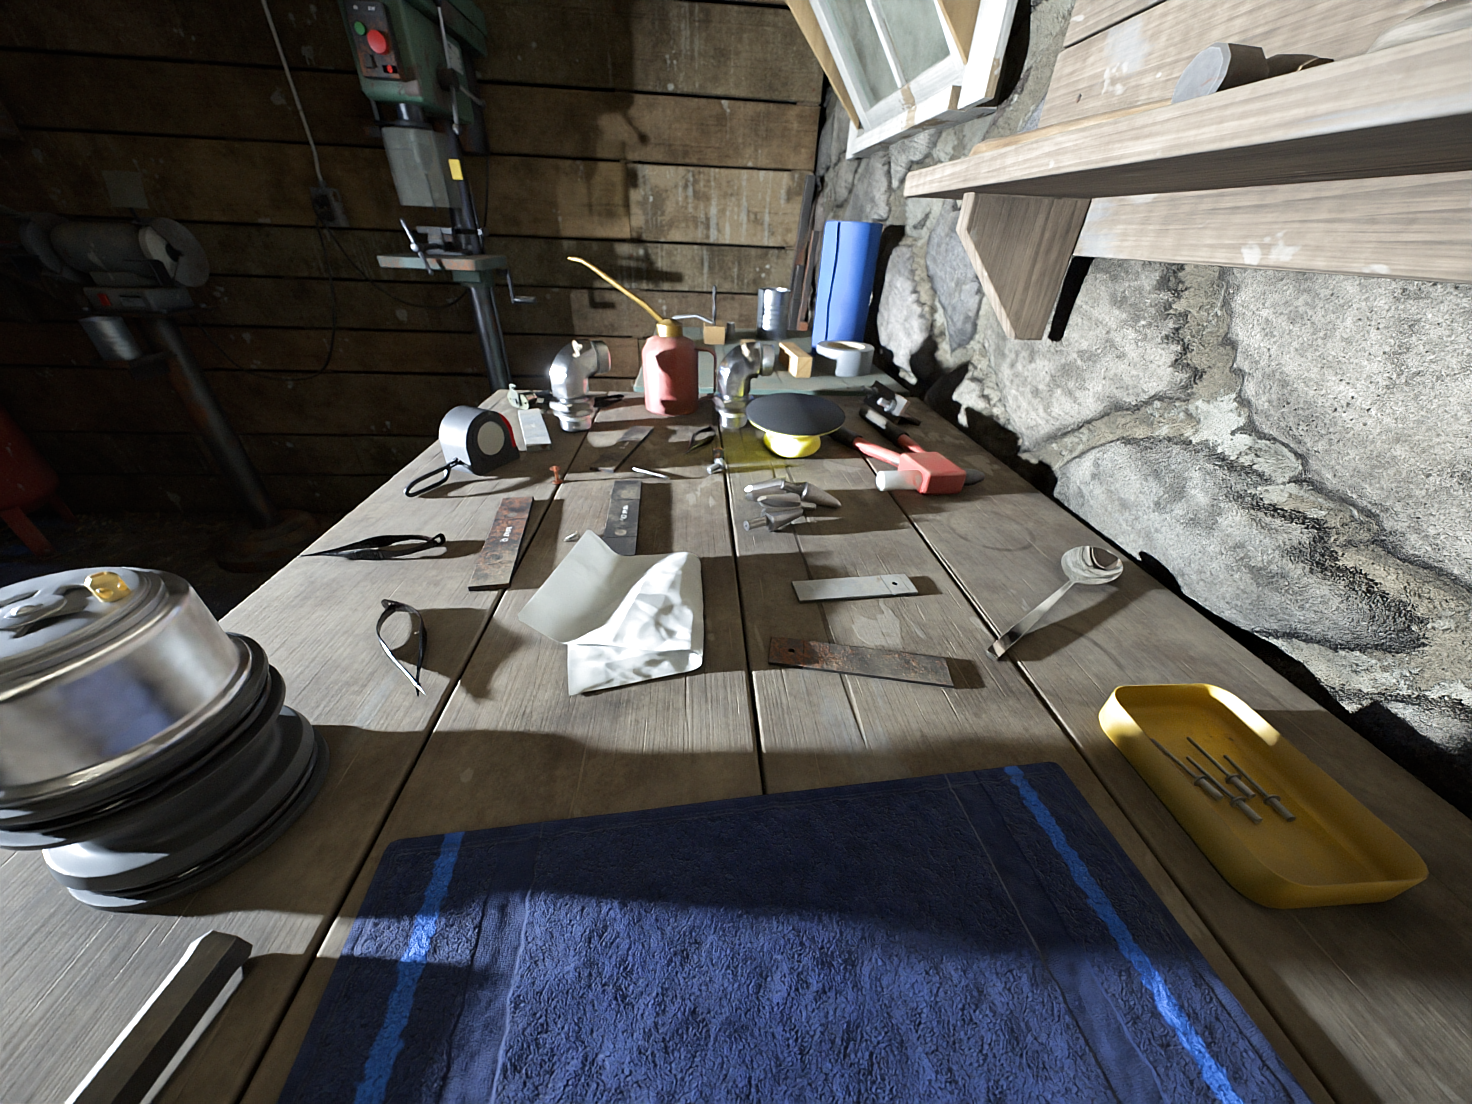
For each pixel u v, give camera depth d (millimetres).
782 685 311
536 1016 174
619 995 180
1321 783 247
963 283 760
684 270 1790
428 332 1849
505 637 337
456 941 191
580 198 1650
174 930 194
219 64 1462
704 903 205
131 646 170
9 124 1440
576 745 269
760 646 339
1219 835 224
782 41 1479
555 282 1781
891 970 189
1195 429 425
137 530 2041
